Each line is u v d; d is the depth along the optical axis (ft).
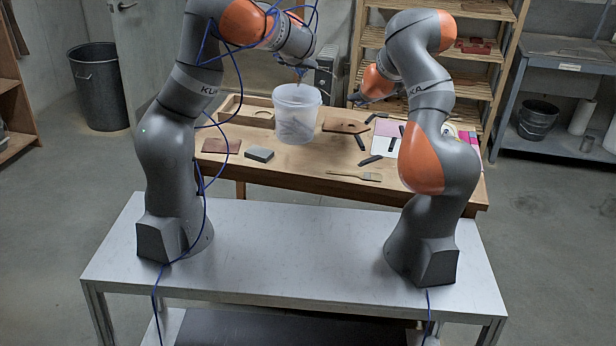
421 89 4.467
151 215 4.737
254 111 7.278
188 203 4.759
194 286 4.647
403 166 4.364
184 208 4.756
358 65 12.927
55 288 7.821
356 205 10.111
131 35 10.843
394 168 6.177
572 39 11.418
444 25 4.580
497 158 12.050
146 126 4.359
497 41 11.862
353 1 12.092
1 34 9.848
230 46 17.874
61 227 9.055
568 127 12.375
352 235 5.397
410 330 6.940
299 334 6.342
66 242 8.726
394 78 5.373
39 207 9.511
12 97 10.694
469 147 4.362
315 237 5.335
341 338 6.325
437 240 4.649
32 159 10.911
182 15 13.017
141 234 4.724
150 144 4.257
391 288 4.761
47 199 9.734
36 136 11.144
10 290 7.741
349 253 5.149
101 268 4.780
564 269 8.826
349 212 5.743
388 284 4.803
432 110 4.379
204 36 3.969
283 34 4.708
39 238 8.776
